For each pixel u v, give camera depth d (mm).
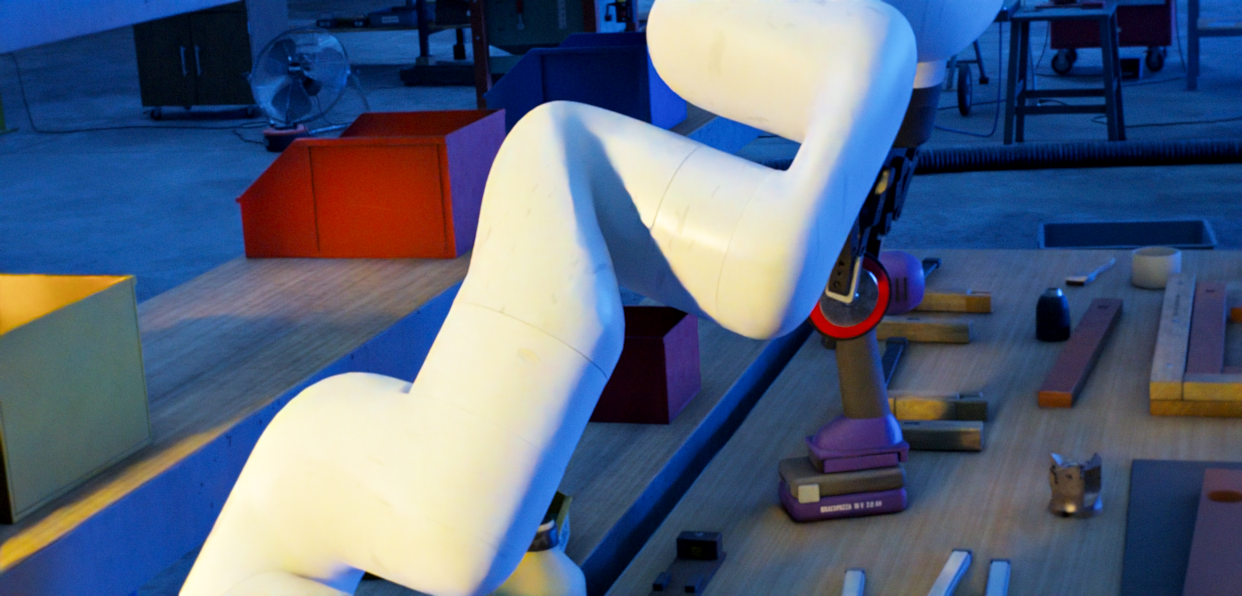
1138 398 2283
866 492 1957
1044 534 1885
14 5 984
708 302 1009
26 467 1057
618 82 2155
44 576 1013
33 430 1063
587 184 998
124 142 11018
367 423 955
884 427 1957
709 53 1054
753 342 2552
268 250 1670
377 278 1570
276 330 1425
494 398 931
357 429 957
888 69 1032
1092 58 11841
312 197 1645
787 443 2204
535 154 984
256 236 1670
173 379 1313
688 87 1074
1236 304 2515
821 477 1947
